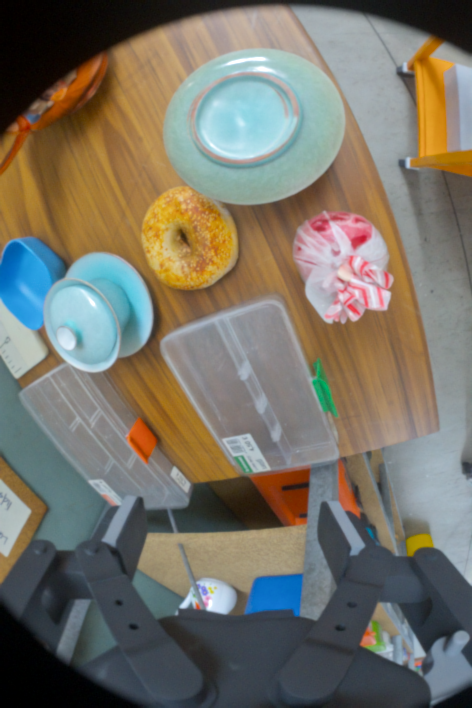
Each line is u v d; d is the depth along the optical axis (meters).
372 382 0.351
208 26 0.157
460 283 1.084
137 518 0.112
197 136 0.158
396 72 0.661
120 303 0.285
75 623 0.312
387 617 0.597
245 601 0.556
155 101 0.206
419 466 1.625
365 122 0.817
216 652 0.052
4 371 0.397
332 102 0.150
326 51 0.669
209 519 0.843
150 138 0.228
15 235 0.281
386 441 0.397
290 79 0.139
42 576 0.059
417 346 0.322
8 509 0.325
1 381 0.388
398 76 0.692
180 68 0.186
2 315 0.334
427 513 1.876
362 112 0.797
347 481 0.689
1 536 0.291
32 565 0.061
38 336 0.356
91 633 0.351
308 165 0.176
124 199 0.263
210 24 0.156
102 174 0.247
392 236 0.266
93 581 0.065
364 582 0.080
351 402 0.369
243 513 0.956
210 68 0.137
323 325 0.321
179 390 0.384
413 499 1.793
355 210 0.257
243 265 0.295
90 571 0.069
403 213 0.979
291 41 0.168
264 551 0.395
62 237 0.285
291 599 0.390
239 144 0.167
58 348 0.285
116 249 0.292
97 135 0.222
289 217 0.267
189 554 0.435
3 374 0.394
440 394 1.362
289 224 0.270
